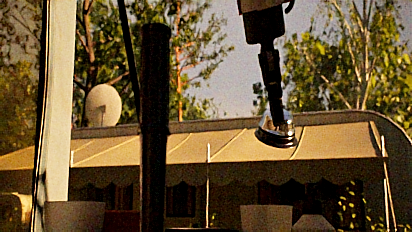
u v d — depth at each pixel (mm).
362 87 21254
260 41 786
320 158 3915
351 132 5119
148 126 357
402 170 5308
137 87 1354
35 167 1061
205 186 6075
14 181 4958
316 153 4405
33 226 916
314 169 3918
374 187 5380
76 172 4713
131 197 6405
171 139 6062
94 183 4638
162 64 367
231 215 5902
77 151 6135
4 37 14305
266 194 5758
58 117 993
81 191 6671
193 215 6040
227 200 5948
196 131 6226
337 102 35389
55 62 988
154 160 355
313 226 652
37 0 39352
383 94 32066
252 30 790
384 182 3731
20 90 49828
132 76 1351
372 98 31533
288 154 4504
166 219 6165
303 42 42064
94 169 4652
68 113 1033
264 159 4144
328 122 5657
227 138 5537
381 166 3744
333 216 5457
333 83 35519
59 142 996
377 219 5323
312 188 675
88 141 6613
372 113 5496
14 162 5719
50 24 977
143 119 362
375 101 30993
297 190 5638
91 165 4732
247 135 5548
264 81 798
